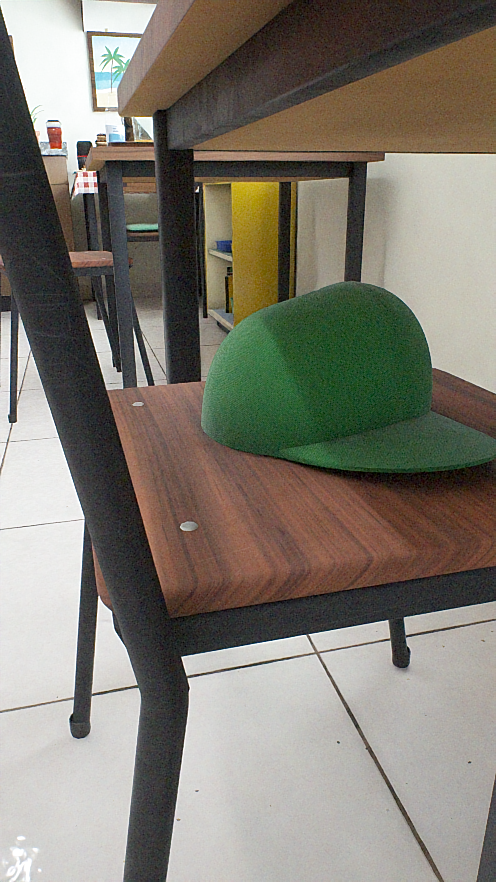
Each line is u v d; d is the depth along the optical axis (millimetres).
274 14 331
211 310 3231
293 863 642
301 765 752
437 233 1646
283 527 363
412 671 899
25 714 830
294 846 659
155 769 288
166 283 755
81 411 221
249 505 390
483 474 430
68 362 214
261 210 2599
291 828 678
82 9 3560
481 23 193
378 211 1950
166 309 767
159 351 2771
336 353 435
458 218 1551
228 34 371
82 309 216
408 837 667
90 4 3675
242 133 536
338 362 435
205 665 914
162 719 278
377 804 703
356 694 859
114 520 238
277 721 816
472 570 355
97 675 897
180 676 278
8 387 2264
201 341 2955
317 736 792
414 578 343
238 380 463
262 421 454
